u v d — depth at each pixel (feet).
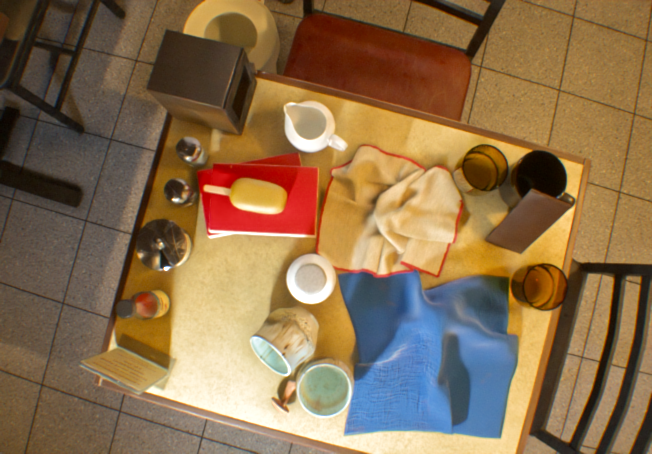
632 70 5.812
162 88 2.716
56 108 5.198
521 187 3.199
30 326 5.610
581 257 5.643
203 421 5.523
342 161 3.245
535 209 2.836
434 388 3.022
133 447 5.502
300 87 3.288
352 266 3.186
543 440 4.005
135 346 3.161
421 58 4.235
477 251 3.198
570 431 5.491
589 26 5.856
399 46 4.246
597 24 5.858
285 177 3.130
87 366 2.681
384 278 3.182
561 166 2.860
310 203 3.119
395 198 3.146
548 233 3.204
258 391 3.137
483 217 3.214
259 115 3.271
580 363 5.550
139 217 3.226
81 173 5.744
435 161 3.243
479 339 3.048
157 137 5.771
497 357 3.123
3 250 5.679
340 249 3.198
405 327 3.053
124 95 5.813
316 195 3.122
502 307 3.138
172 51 2.732
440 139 3.254
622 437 5.480
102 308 5.624
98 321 5.613
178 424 5.521
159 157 3.255
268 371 3.146
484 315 3.150
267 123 3.267
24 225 5.701
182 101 2.776
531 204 2.814
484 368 3.135
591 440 5.481
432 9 5.876
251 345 3.003
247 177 3.132
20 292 5.641
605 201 5.691
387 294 3.175
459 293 3.076
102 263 5.663
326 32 4.257
